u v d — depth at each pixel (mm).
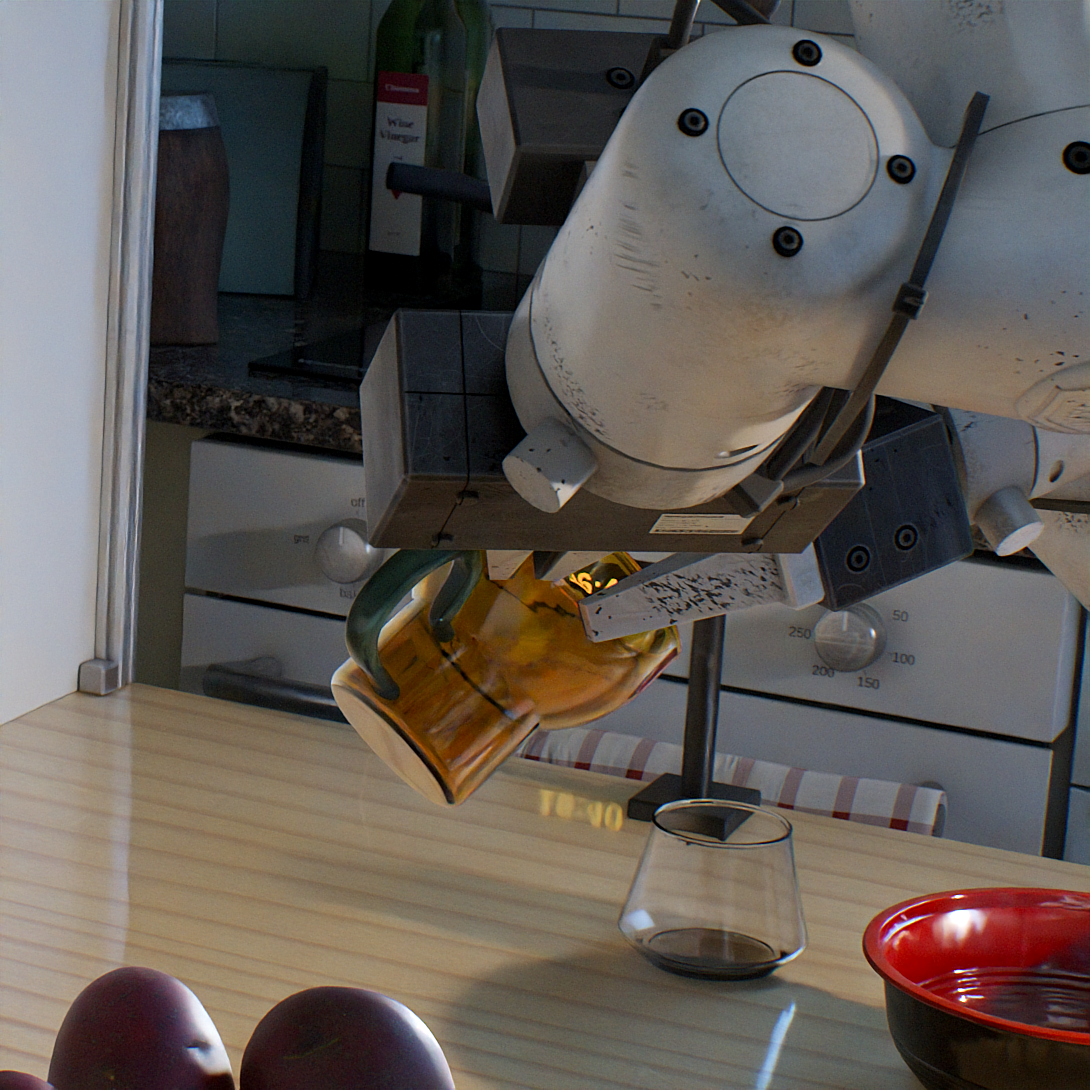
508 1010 1475
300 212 2472
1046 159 701
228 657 2128
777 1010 1485
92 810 1741
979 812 1877
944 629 1874
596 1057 1422
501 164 841
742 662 1942
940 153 709
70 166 1881
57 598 1931
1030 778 1858
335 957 1535
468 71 2548
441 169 2387
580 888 1646
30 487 1886
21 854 1664
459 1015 1467
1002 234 694
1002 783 1867
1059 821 1915
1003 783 1867
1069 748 1906
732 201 687
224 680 2062
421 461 815
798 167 691
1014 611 1850
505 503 831
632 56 849
